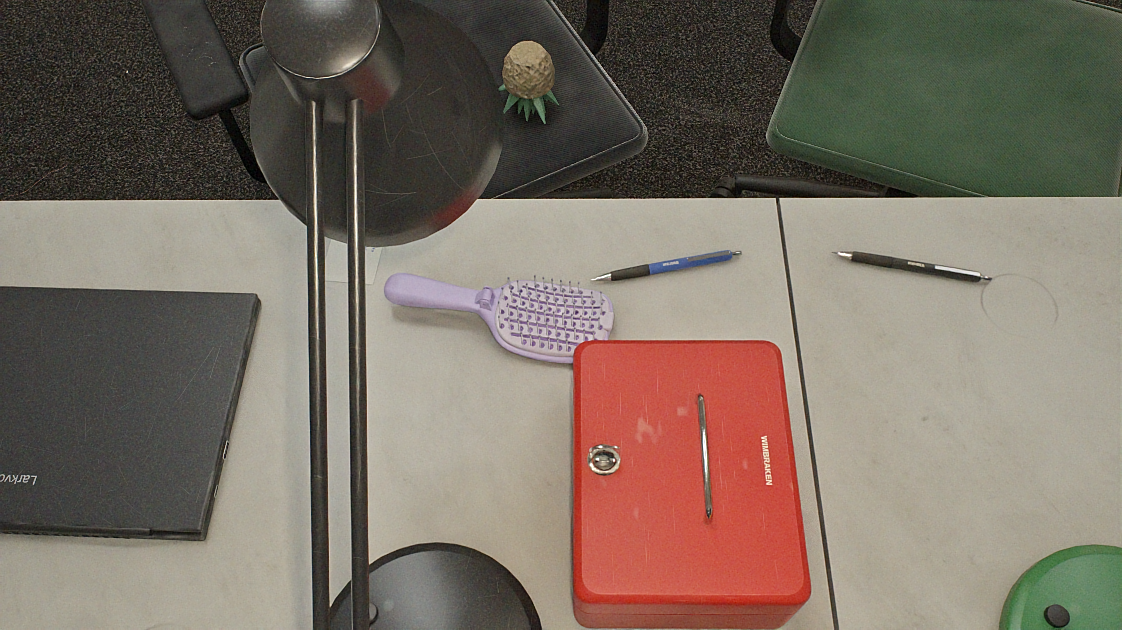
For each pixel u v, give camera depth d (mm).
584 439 665
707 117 1899
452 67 454
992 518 722
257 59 1372
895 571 703
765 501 640
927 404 771
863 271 837
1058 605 665
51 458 741
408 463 753
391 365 798
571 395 781
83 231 874
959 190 1237
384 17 387
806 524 722
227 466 754
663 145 1864
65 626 693
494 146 483
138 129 1908
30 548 723
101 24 2064
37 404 765
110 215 883
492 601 678
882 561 707
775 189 1686
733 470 651
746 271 840
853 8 1394
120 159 1869
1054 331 804
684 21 2038
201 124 1912
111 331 799
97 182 1841
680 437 664
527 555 714
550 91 1274
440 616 672
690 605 611
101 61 2007
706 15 2046
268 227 873
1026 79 1315
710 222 867
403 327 816
